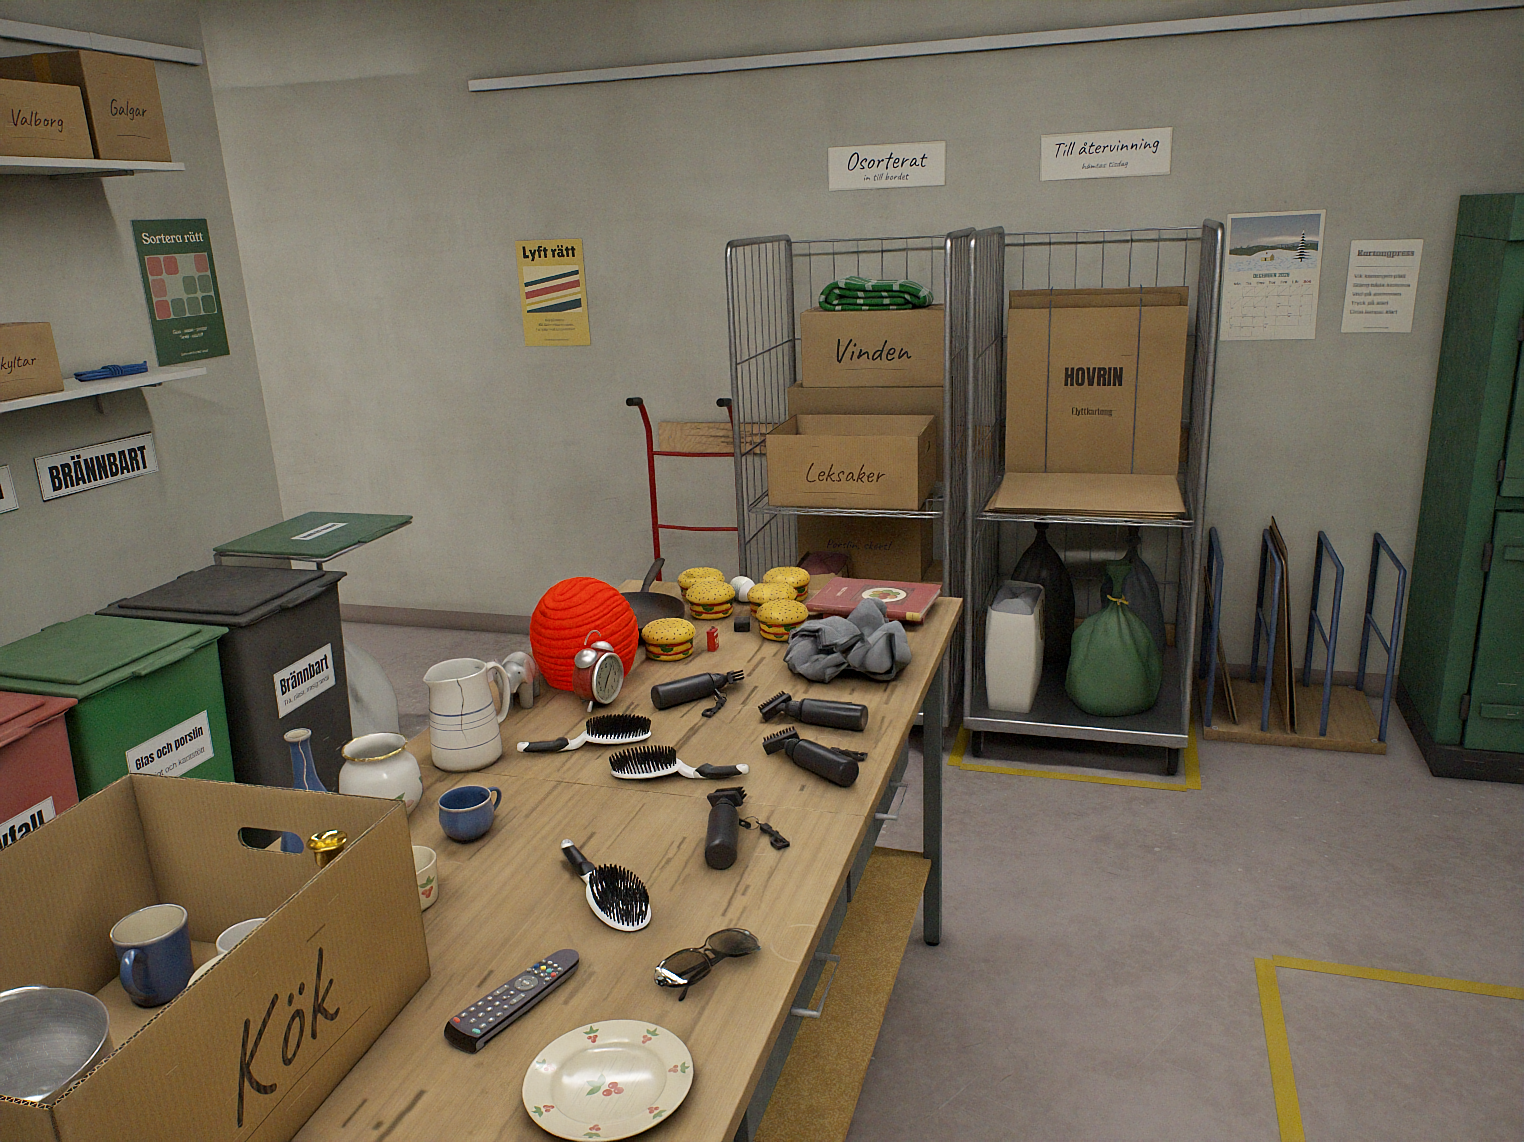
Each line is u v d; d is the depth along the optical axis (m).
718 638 2.512
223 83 4.888
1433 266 3.789
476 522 5.157
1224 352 4.050
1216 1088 2.412
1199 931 2.929
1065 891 3.123
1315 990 2.695
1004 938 2.935
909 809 3.584
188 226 3.557
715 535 4.831
